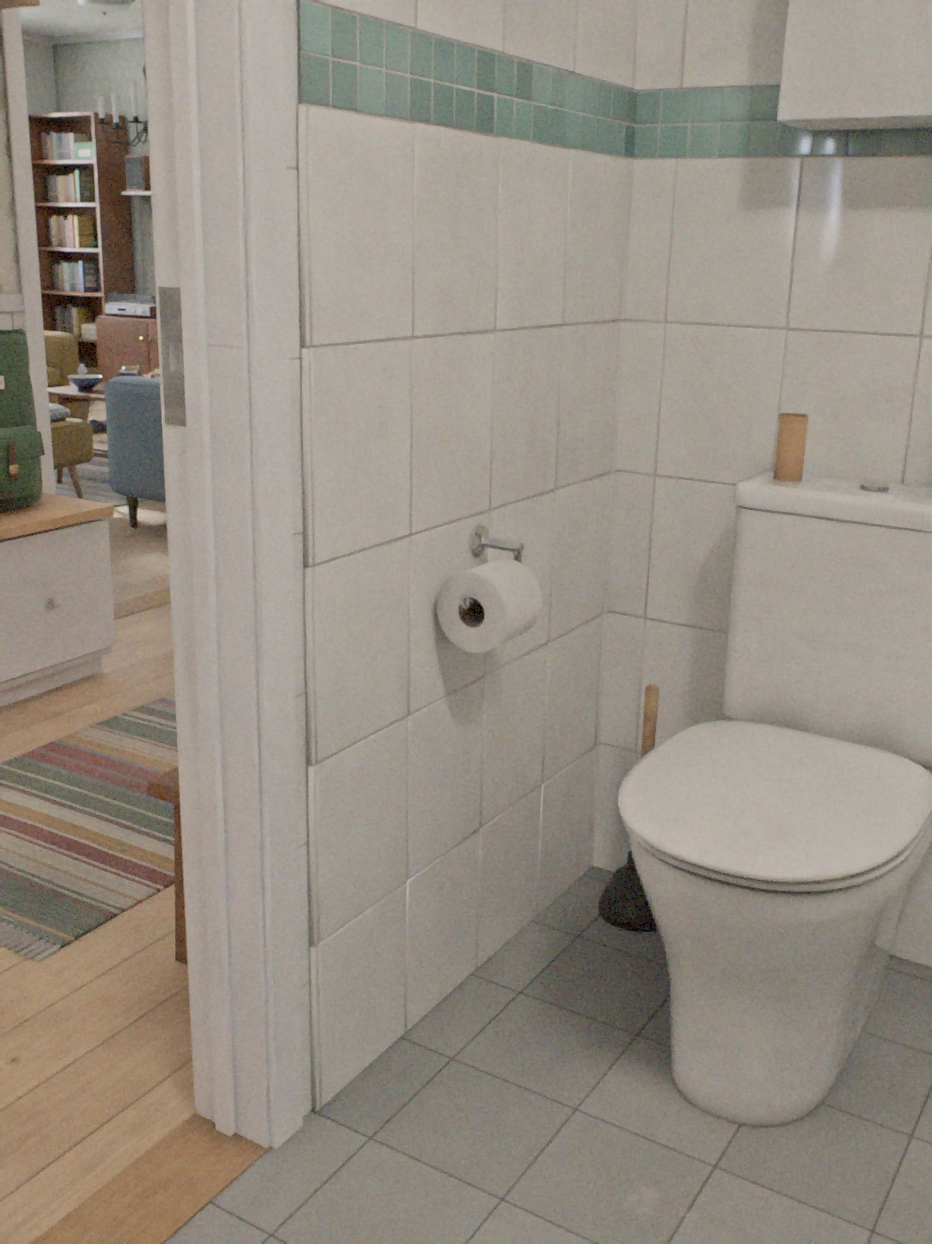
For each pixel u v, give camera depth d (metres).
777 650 1.878
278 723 1.457
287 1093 1.607
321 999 1.641
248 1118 1.613
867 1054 1.830
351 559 1.528
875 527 1.755
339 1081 1.716
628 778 1.654
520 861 2.089
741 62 1.877
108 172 8.502
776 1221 1.511
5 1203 1.509
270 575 1.398
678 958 1.622
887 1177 1.587
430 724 1.759
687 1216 1.515
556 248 1.833
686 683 2.170
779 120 1.725
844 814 1.545
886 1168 1.603
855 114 1.671
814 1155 1.623
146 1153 1.592
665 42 1.930
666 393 2.064
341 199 1.394
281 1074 1.588
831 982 1.587
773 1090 1.647
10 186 3.247
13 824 2.467
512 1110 1.693
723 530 2.068
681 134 1.950
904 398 1.867
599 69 1.850
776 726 1.837
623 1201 1.536
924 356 1.838
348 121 1.382
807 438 1.958
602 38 1.842
